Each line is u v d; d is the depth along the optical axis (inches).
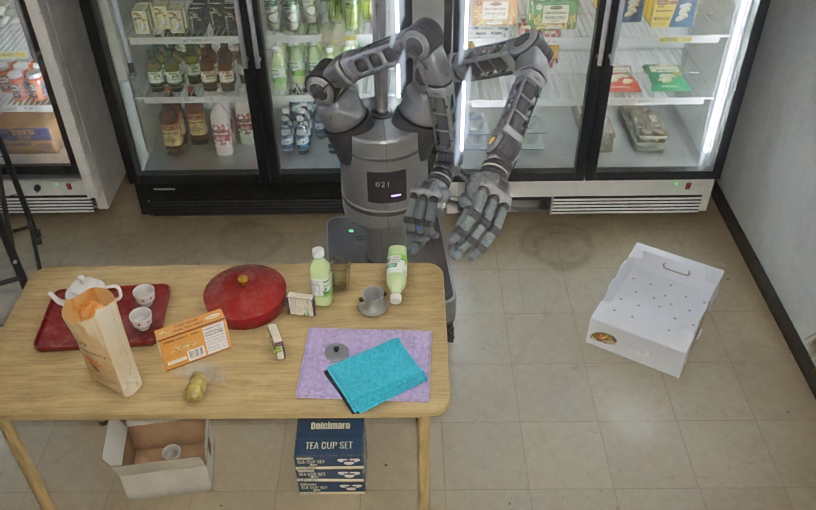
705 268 140.81
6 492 115.22
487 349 135.32
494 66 104.36
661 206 158.80
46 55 140.25
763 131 143.53
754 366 131.35
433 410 88.29
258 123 146.68
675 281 147.15
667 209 159.26
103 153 162.44
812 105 126.05
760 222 145.15
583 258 153.28
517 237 158.60
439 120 106.46
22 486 115.96
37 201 161.55
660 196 157.28
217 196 158.49
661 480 114.89
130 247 158.26
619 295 144.50
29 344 97.20
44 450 120.80
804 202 128.93
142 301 100.37
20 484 116.23
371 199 121.50
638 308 141.81
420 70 102.23
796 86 131.17
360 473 110.94
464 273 150.50
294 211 160.93
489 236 82.54
